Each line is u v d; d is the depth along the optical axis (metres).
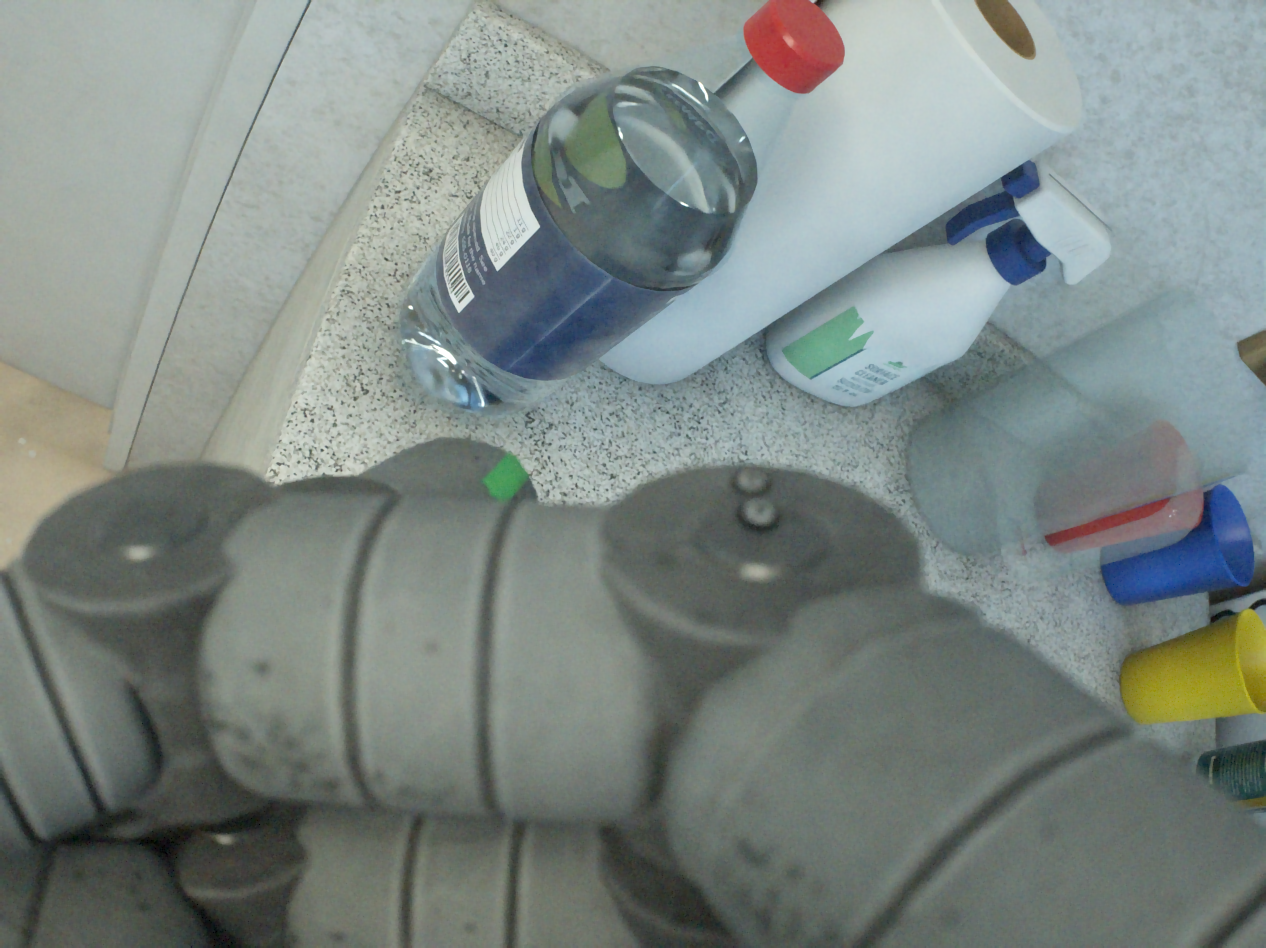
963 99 0.347
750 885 0.064
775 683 0.068
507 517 0.087
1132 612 0.805
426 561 0.079
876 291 0.553
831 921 0.057
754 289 0.470
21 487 1.134
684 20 0.499
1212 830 0.051
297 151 0.633
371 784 0.078
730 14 0.490
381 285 0.489
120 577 0.076
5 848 0.070
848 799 0.059
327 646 0.075
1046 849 0.051
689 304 0.491
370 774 0.077
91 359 1.108
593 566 0.078
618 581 0.076
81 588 0.074
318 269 0.614
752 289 0.470
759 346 0.631
